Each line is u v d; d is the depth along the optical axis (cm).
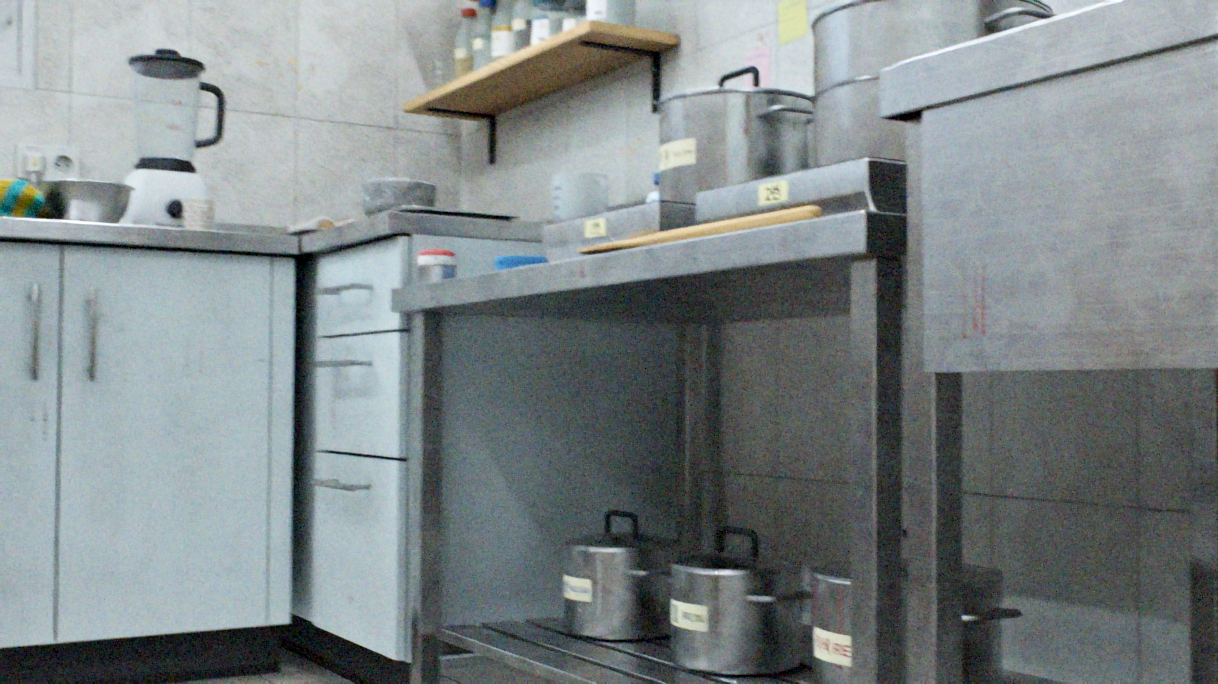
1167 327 101.5
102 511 248.8
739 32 253.0
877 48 151.5
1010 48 114.1
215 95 290.5
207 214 268.5
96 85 306.8
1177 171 101.0
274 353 265.9
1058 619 187.9
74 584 246.1
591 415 249.0
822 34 158.9
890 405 133.1
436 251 223.6
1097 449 183.0
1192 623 161.1
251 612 262.4
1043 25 111.2
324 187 333.7
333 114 335.3
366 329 242.9
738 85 252.9
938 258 121.5
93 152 306.2
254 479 263.3
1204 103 99.2
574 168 304.1
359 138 338.6
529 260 218.9
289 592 266.4
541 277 182.8
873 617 131.6
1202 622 159.9
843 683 157.8
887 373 133.0
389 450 232.8
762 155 183.8
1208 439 159.8
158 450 254.2
